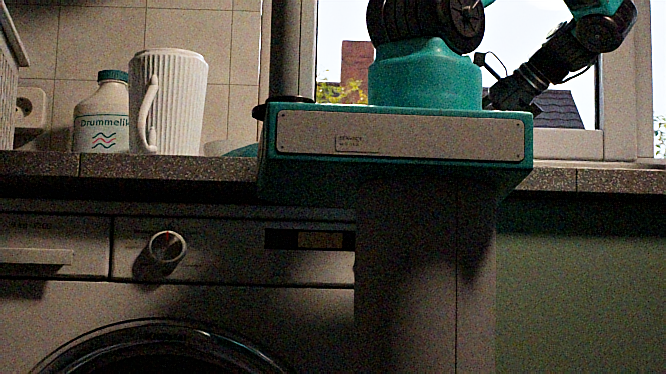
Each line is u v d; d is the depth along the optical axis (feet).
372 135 6.506
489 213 6.757
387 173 6.631
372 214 6.716
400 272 6.580
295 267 7.647
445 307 6.536
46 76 9.707
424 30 6.959
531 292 7.634
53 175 7.503
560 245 7.691
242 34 9.829
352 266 7.663
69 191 7.822
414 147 6.512
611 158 10.210
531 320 7.604
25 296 7.562
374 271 6.650
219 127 9.693
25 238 7.609
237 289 7.623
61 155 7.526
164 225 7.658
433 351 6.489
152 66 7.895
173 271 7.612
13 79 8.655
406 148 6.508
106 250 7.619
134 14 9.821
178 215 7.688
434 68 6.863
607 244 7.704
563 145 10.208
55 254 7.514
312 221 7.751
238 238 7.664
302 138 6.481
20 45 8.456
